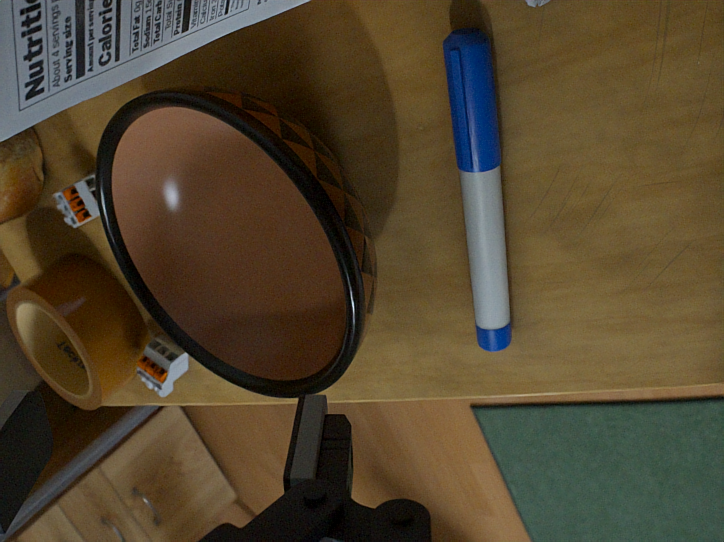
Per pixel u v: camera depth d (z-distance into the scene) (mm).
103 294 496
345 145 336
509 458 1737
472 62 263
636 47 242
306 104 336
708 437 1392
